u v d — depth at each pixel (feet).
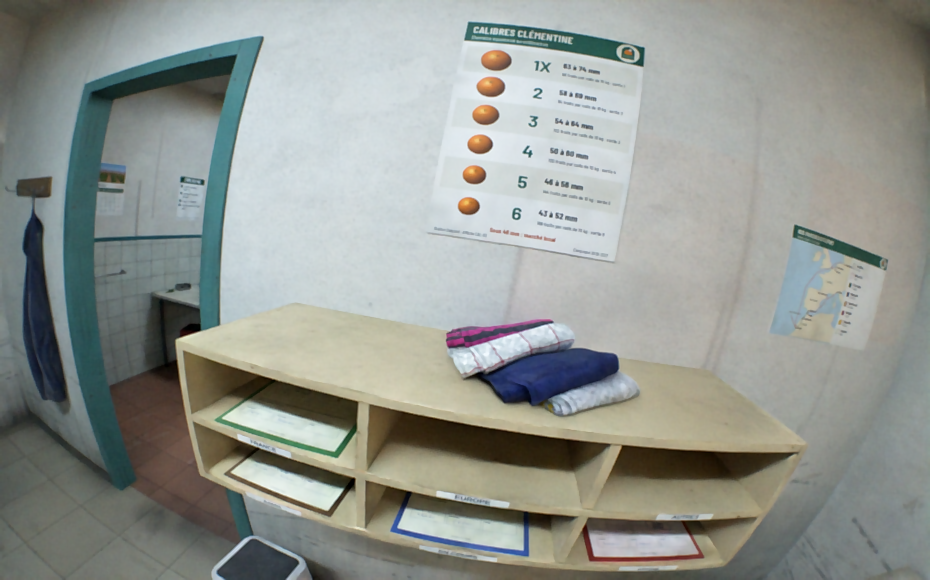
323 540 3.176
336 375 1.502
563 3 1.980
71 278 2.959
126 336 6.832
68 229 2.807
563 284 2.392
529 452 1.866
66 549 2.216
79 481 3.383
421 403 1.388
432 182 2.350
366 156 2.358
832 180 1.976
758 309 2.261
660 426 1.413
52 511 2.591
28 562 1.731
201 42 2.269
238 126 2.394
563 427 1.341
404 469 1.563
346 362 1.667
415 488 1.465
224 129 2.378
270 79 2.300
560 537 1.562
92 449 3.638
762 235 2.156
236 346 1.575
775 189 2.075
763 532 2.641
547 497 1.483
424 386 1.554
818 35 1.697
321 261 2.540
